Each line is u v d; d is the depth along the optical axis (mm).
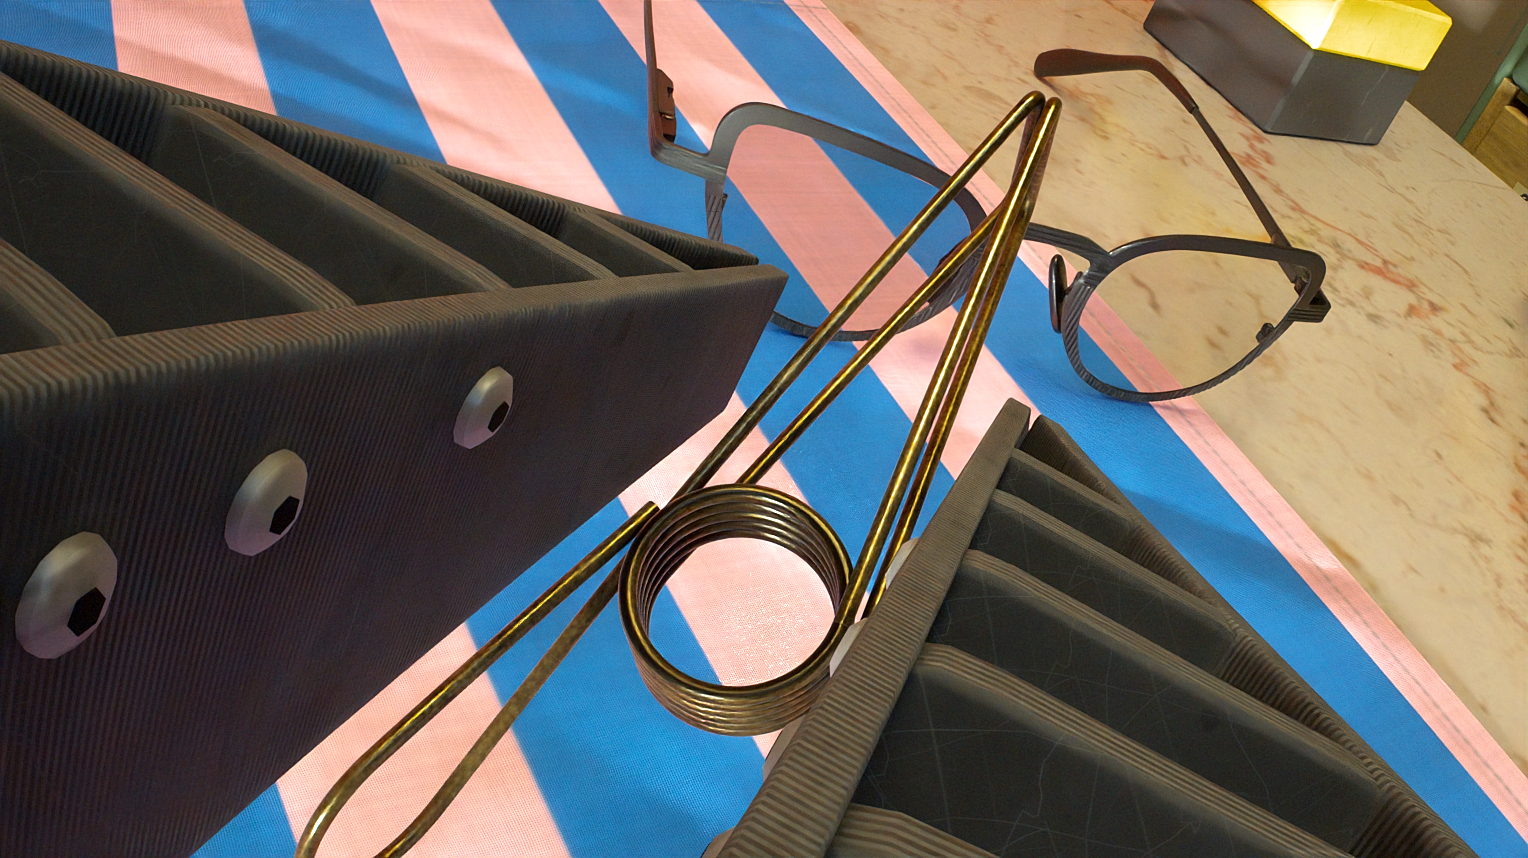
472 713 150
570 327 55
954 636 51
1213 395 277
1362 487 274
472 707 150
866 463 214
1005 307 268
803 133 205
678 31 305
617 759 154
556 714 155
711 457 89
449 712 148
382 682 54
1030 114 101
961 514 55
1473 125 927
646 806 151
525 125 249
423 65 251
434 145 232
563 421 60
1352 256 370
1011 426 80
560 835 143
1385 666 229
